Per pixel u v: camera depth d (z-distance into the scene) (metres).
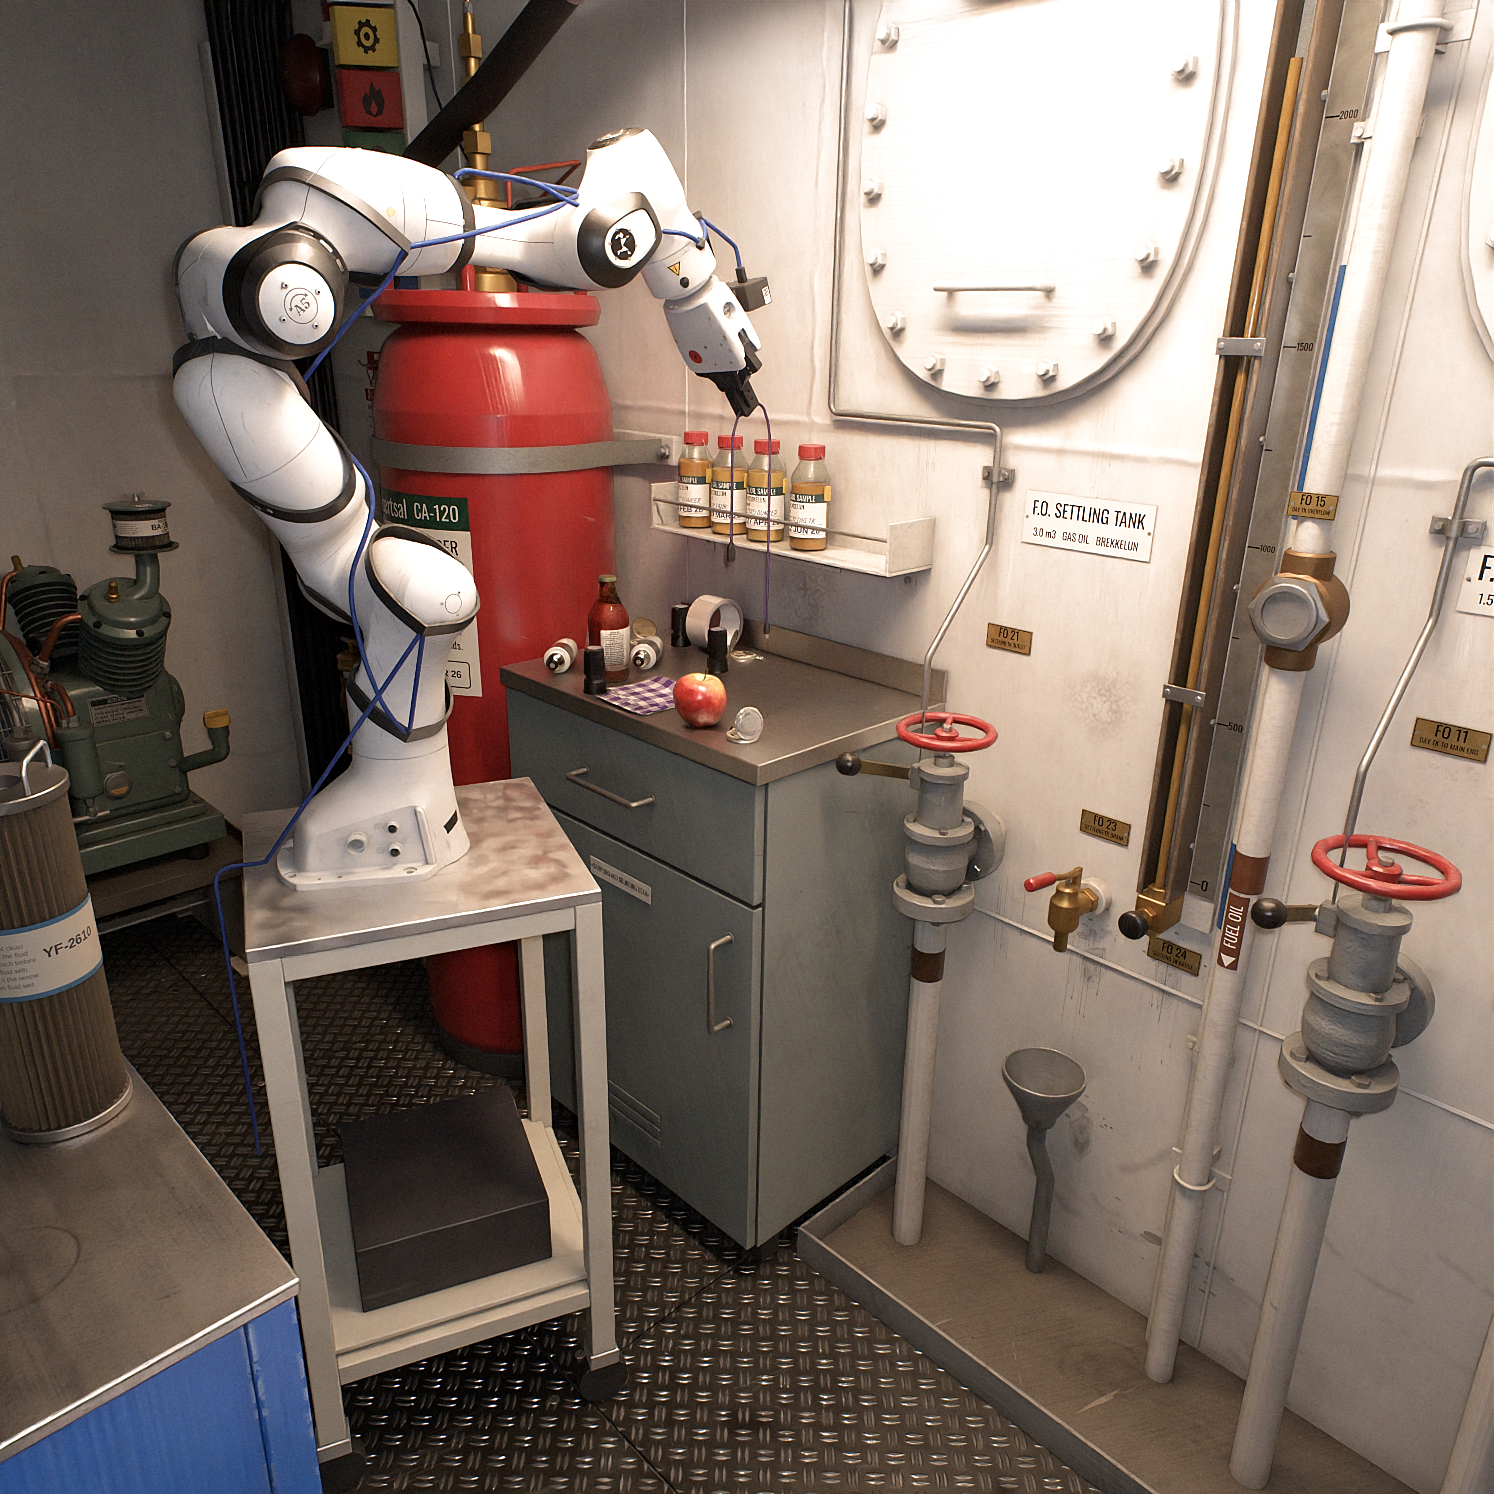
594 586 2.046
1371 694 1.327
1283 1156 1.546
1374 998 1.236
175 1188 0.792
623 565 2.257
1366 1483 1.536
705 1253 1.882
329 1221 1.637
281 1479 0.757
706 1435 1.581
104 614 2.271
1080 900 1.591
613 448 2.000
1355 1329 1.533
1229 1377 1.680
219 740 2.495
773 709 1.717
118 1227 0.759
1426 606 1.265
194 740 2.972
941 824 1.623
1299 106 1.182
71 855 0.802
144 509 2.256
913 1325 1.709
